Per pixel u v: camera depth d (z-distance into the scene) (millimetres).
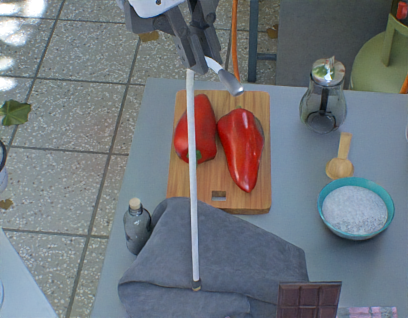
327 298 961
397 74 1909
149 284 1131
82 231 2176
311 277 1160
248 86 1433
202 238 1145
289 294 955
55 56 2661
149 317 1086
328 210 1192
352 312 1116
